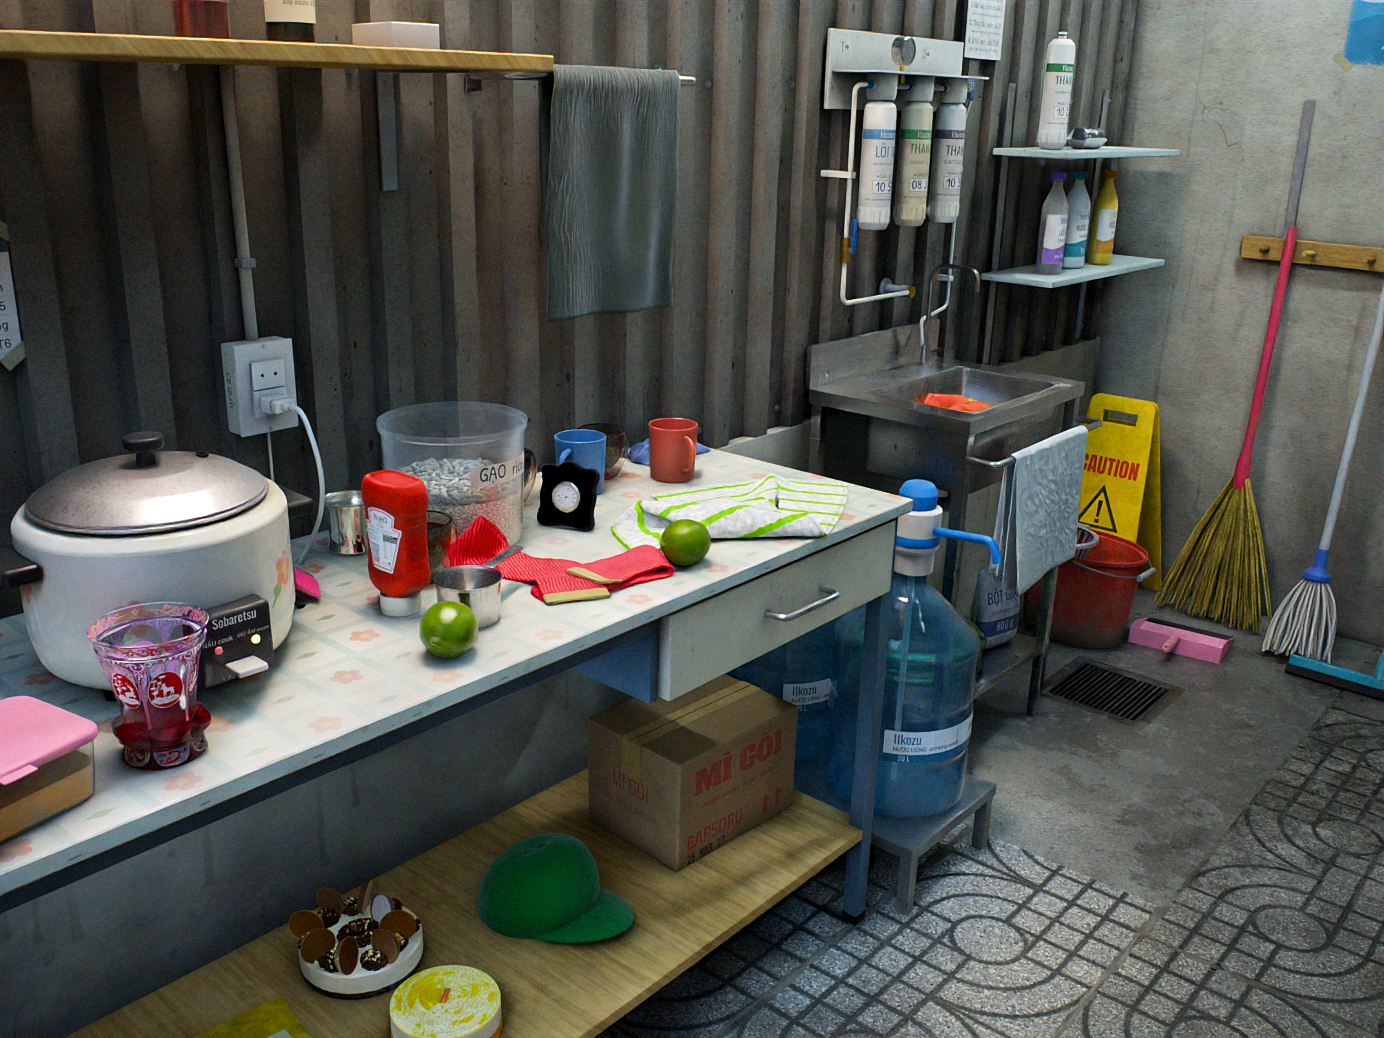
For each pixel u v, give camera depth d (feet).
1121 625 10.967
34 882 3.318
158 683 3.590
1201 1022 6.487
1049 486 8.276
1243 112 10.904
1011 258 10.587
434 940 5.987
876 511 6.185
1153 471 11.772
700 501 6.186
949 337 9.934
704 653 5.337
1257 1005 6.617
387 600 4.783
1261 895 7.566
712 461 6.965
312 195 5.365
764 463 6.953
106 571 3.811
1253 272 11.170
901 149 8.353
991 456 8.238
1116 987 6.743
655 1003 6.551
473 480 5.293
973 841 8.000
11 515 4.775
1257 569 11.241
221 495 4.048
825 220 8.404
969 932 7.178
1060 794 8.655
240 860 5.888
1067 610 10.972
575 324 6.753
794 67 7.774
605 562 5.339
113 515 3.855
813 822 7.064
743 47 7.368
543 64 5.127
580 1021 5.484
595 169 6.152
